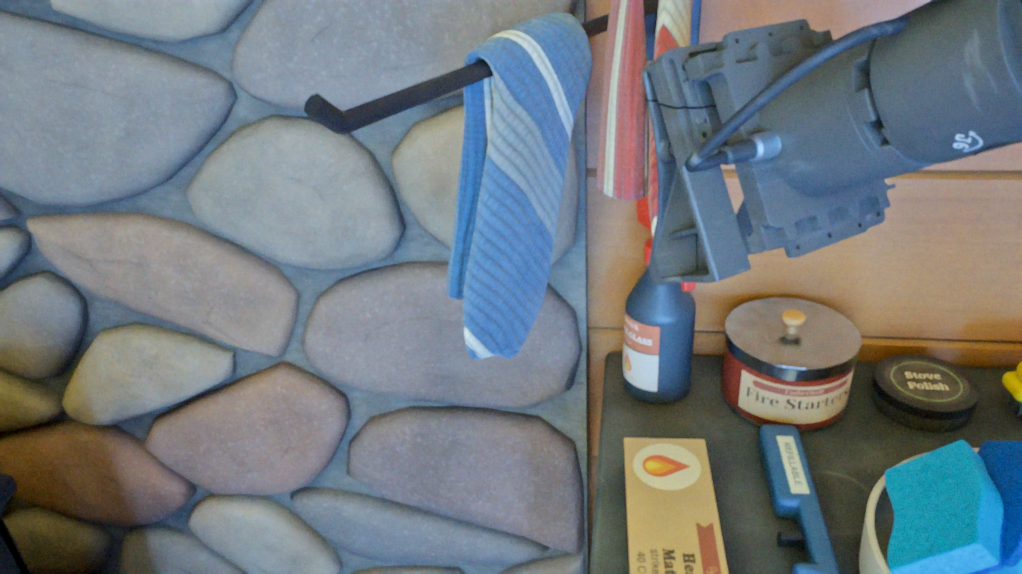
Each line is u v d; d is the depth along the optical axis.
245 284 0.840
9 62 0.740
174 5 0.692
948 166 0.723
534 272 0.530
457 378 0.855
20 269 0.898
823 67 0.301
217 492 0.998
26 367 0.932
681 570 0.569
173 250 0.830
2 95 0.757
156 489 1.014
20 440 1.021
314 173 0.749
